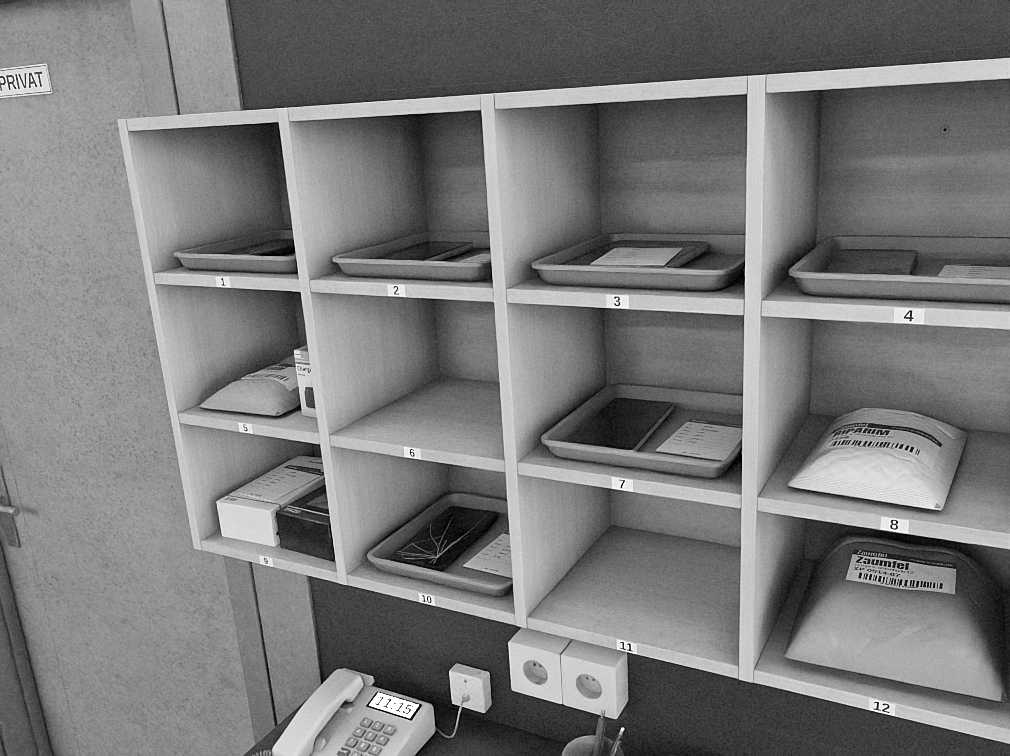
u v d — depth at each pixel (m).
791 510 0.819
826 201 0.960
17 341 1.889
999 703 0.816
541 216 0.947
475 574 1.091
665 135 1.021
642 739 1.289
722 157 0.998
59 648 2.159
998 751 1.050
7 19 1.627
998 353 0.924
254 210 1.265
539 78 1.080
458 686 1.394
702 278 0.814
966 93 0.872
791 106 0.815
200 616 1.862
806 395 1.005
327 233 1.029
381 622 1.472
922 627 0.834
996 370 0.929
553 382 1.008
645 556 1.114
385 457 1.166
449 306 1.224
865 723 1.119
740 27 0.959
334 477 1.078
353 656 1.527
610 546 1.144
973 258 0.877
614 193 1.068
